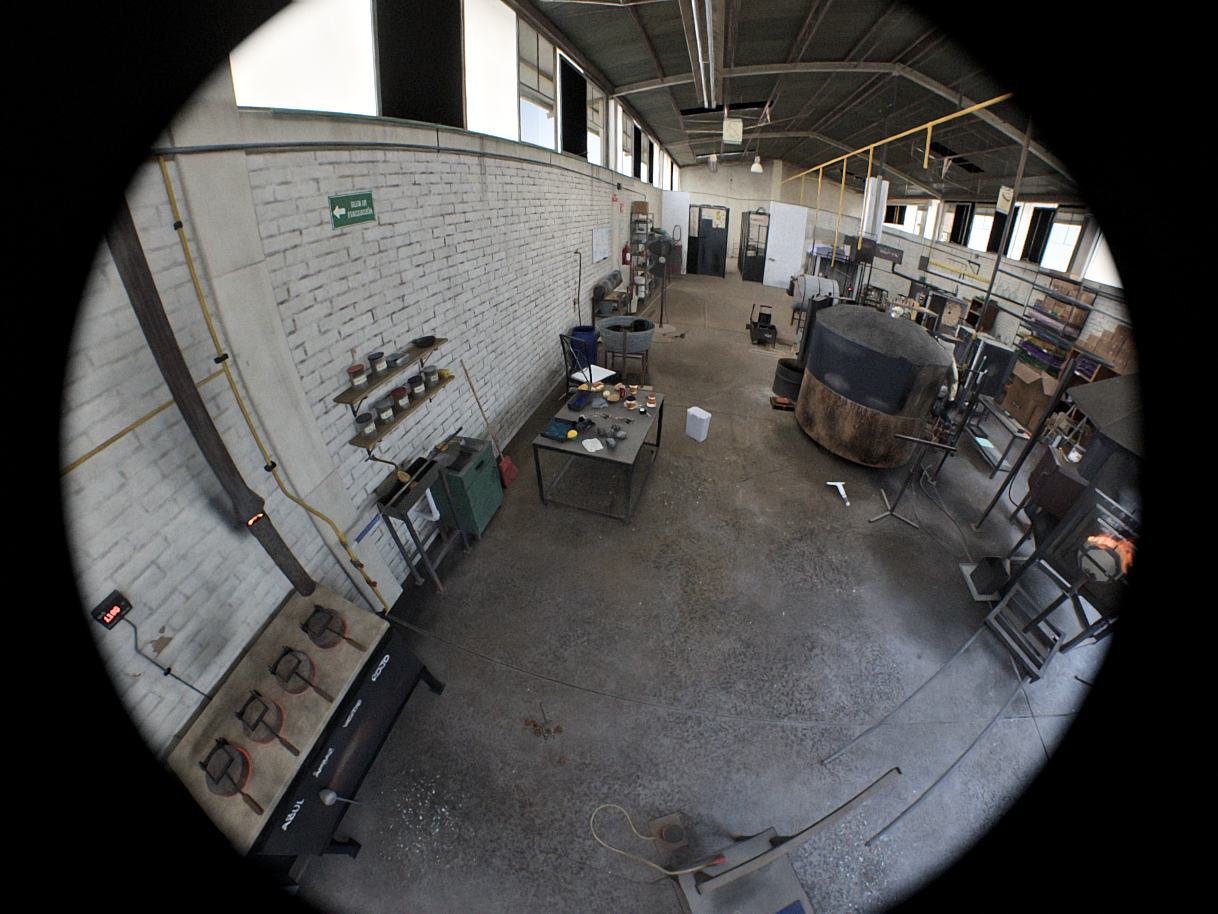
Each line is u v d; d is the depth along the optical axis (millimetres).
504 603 2596
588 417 3324
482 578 2770
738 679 2082
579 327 5593
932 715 1584
